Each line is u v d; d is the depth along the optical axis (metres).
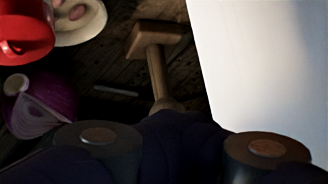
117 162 0.140
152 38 0.601
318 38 0.355
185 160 0.152
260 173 0.140
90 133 0.148
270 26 0.358
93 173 0.136
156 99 0.583
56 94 0.598
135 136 0.149
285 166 0.139
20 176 0.128
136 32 0.599
